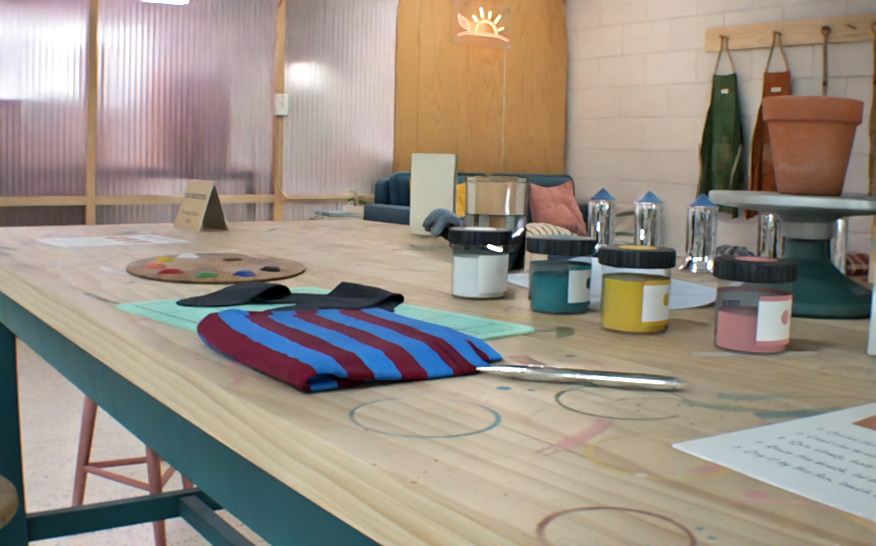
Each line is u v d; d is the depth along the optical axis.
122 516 1.797
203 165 5.081
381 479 0.396
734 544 0.318
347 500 0.421
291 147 8.651
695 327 0.774
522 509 0.353
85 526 1.754
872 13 4.449
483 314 0.822
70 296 0.862
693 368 0.612
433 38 5.622
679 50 5.531
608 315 0.746
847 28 4.575
